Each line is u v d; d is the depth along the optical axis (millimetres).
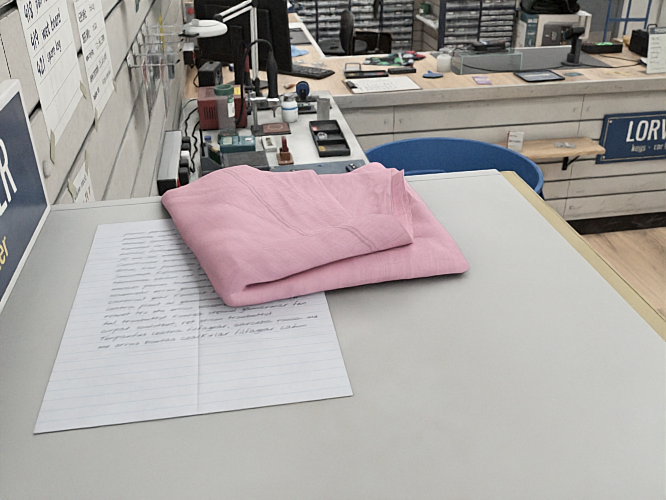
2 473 311
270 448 324
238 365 379
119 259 487
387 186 541
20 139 497
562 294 439
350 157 2044
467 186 594
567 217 3300
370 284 453
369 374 371
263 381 366
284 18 2621
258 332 406
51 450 324
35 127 639
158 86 1834
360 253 440
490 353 386
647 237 3345
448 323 412
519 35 5432
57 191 698
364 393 358
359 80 2951
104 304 435
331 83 2933
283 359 383
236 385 364
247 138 2099
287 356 385
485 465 312
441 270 453
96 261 485
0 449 324
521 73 3023
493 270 467
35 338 405
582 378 365
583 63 3191
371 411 345
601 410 343
